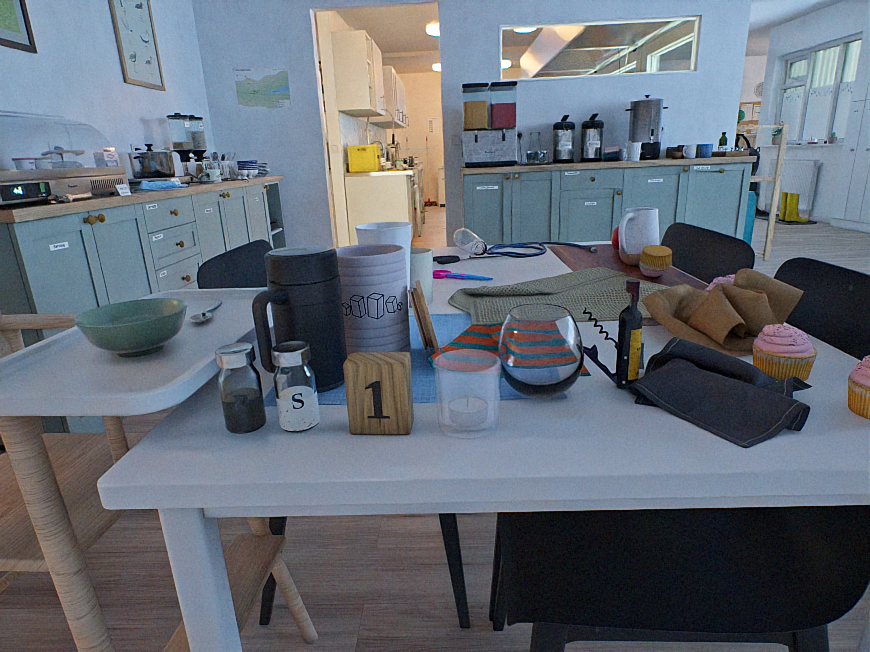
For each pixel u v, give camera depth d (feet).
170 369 2.008
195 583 1.742
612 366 2.190
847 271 2.579
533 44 24.735
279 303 1.934
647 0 13.094
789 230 20.609
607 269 3.798
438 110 34.791
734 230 13.171
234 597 2.989
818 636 2.222
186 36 13.017
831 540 2.402
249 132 14.248
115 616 4.224
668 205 13.032
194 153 11.765
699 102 13.750
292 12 13.369
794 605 2.272
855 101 19.743
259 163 13.434
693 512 2.929
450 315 2.964
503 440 1.666
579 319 2.777
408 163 26.564
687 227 4.220
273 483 1.506
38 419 3.275
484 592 4.297
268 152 14.389
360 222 19.023
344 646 3.877
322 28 17.196
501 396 1.957
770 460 1.500
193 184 10.321
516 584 2.444
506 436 1.688
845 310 2.590
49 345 2.255
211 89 13.952
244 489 1.514
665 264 3.522
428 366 2.264
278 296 1.884
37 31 8.254
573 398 1.925
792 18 23.399
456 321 2.853
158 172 9.748
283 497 1.519
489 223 13.270
